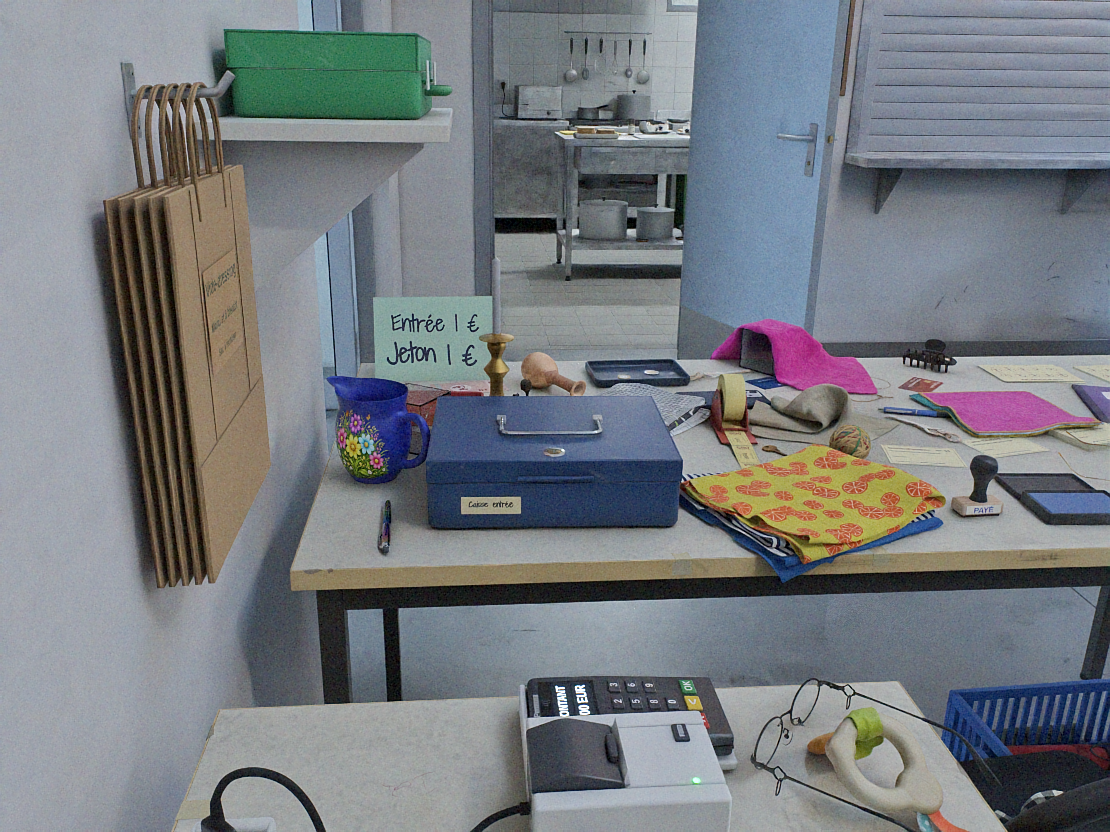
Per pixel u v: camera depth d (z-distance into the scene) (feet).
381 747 2.553
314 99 3.553
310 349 5.631
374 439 4.034
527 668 7.084
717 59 12.809
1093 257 14.870
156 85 2.611
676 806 2.097
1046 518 3.907
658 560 3.564
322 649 3.643
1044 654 7.377
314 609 5.635
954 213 14.438
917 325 14.984
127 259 2.365
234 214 2.996
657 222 20.923
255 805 2.347
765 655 7.294
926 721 2.559
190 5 3.251
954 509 3.989
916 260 14.630
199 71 3.346
